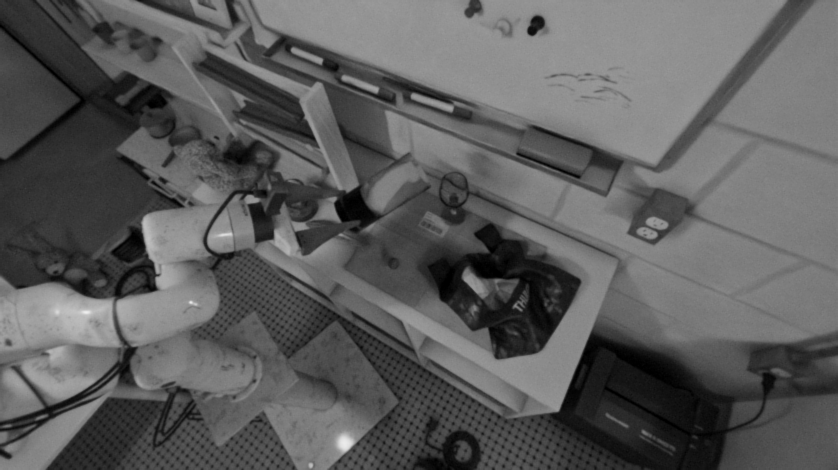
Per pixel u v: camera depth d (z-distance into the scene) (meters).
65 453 1.537
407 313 0.899
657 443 1.053
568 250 0.937
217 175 1.009
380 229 1.003
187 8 0.955
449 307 0.892
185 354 0.657
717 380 1.154
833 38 0.404
